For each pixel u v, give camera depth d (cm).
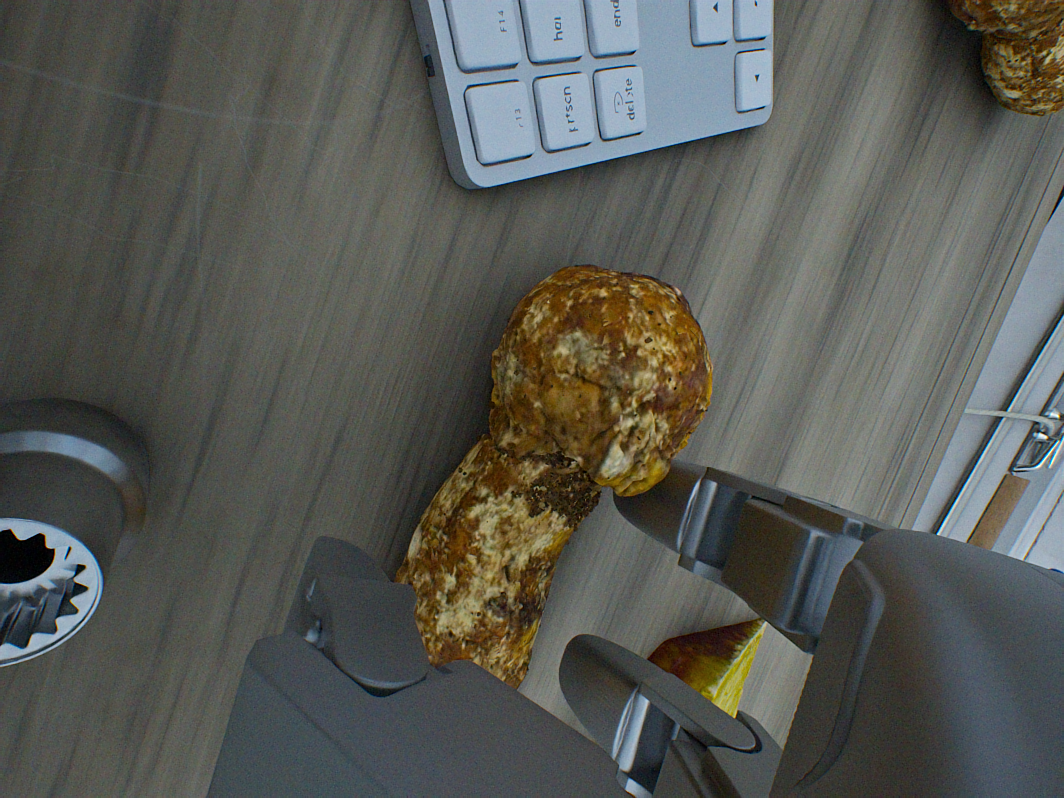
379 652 6.1
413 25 11.7
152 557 11.8
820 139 20.2
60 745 11.8
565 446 11.8
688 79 15.3
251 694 5.3
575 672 15.1
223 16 10.0
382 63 11.6
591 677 14.6
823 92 19.6
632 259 16.8
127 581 11.6
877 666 5.3
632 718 13.4
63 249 9.7
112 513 8.5
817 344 23.9
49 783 11.9
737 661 23.8
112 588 11.5
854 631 6.1
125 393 10.7
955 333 31.7
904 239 25.6
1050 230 168.1
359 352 13.0
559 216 15.0
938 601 5.2
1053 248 164.7
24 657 7.3
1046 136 31.2
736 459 22.9
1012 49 22.0
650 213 16.7
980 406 158.1
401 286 13.1
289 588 13.6
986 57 23.5
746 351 21.2
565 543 13.6
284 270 11.7
